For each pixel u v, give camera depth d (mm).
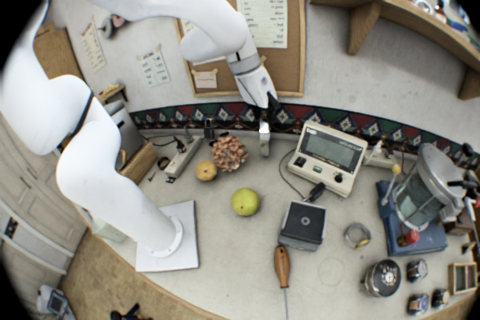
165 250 316
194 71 454
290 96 459
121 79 539
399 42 204
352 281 237
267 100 361
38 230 554
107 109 350
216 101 545
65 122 108
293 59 361
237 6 275
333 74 362
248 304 243
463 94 140
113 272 947
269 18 288
